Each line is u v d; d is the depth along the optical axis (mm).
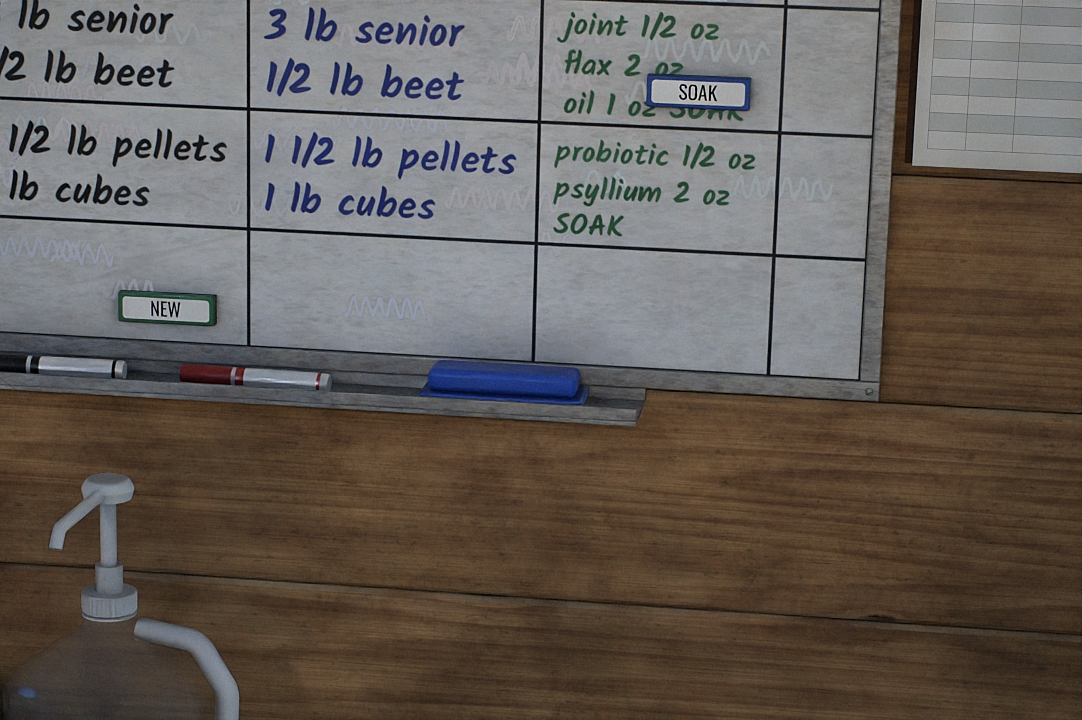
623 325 2151
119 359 2220
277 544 2250
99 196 2185
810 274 2120
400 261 2163
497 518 2218
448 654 2252
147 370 2219
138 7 2143
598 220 2133
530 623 2236
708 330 2142
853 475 2167
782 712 2224
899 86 2088
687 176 2115
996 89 2071
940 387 2140
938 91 2078
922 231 2113
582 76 2107
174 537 2261
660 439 2182
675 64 2095
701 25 2085
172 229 2183
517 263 2150
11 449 2262
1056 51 2058
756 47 2083
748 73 2089
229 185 2168
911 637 2193
